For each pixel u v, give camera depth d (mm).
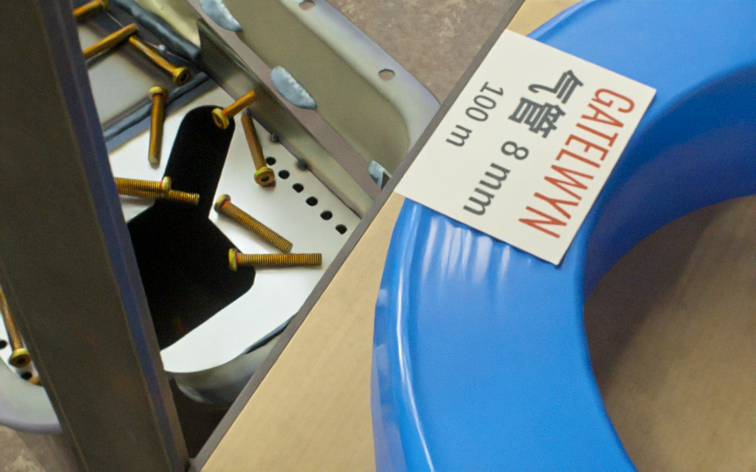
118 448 294
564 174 358
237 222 612
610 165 360
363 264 426
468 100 373
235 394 506
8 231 232
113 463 305
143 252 731
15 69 186
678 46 388
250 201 619
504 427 315
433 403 319
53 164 202
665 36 390
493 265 343
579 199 353
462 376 322
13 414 448
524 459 311
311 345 409
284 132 629
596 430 314
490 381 322
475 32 831
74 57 240
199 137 723
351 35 552
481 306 334
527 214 350
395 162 556
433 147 363
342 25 556
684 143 397
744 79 386
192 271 723
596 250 390
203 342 574
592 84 377
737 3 399
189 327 703
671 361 405
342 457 386
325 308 416
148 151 631
